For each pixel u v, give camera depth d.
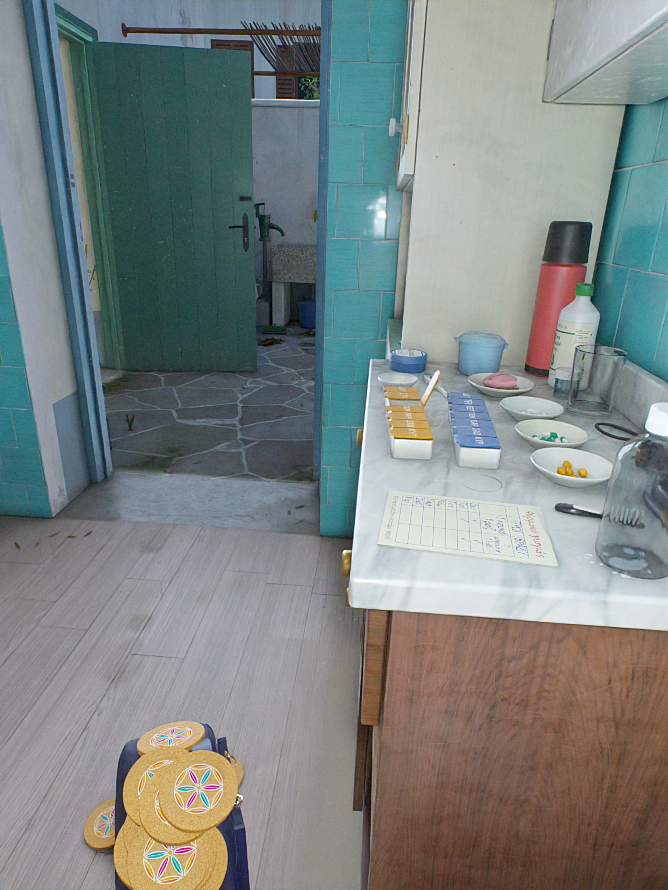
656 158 0.850
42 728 1.307
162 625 1.645
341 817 1.136
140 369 4.204
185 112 3.625
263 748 1.277
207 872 0.657
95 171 3.737
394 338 1.482
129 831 0.687
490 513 0.544
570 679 0.477
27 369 1.979
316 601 1.770
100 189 3.785
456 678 0.486
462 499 0.570
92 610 1.696
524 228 1.028
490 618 0.460
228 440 2.995
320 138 2.057
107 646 1.559
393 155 1.643
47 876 1.019
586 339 0.921
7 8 1.770
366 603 0.450
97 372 2.381
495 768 0.521
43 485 2.139
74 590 1.782
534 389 0.960
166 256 3.932
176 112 3.620
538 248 1.039
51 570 1.876
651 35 0.549
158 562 1.938
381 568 0.456
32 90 1.917
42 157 1.994
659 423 0.422
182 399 3.621
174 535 2.102
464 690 0.490
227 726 1.329
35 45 1.880
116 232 3.845
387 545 0.486
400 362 1.027
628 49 0.600
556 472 0.633
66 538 2.060
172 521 2.196
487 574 0.453
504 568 0.461
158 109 3.605
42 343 2.059
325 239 2.034
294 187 5.970
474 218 1.028
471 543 0.493
